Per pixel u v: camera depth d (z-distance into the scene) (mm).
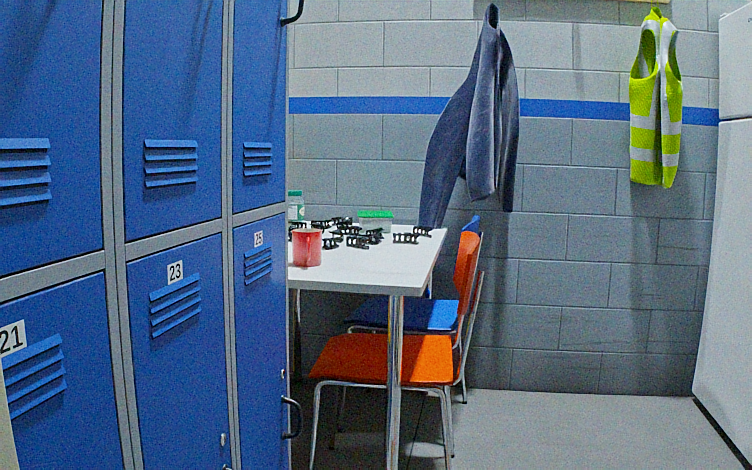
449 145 2355
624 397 2419
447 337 1894
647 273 2358
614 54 2272
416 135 2494
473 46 2394
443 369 1611
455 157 2362
